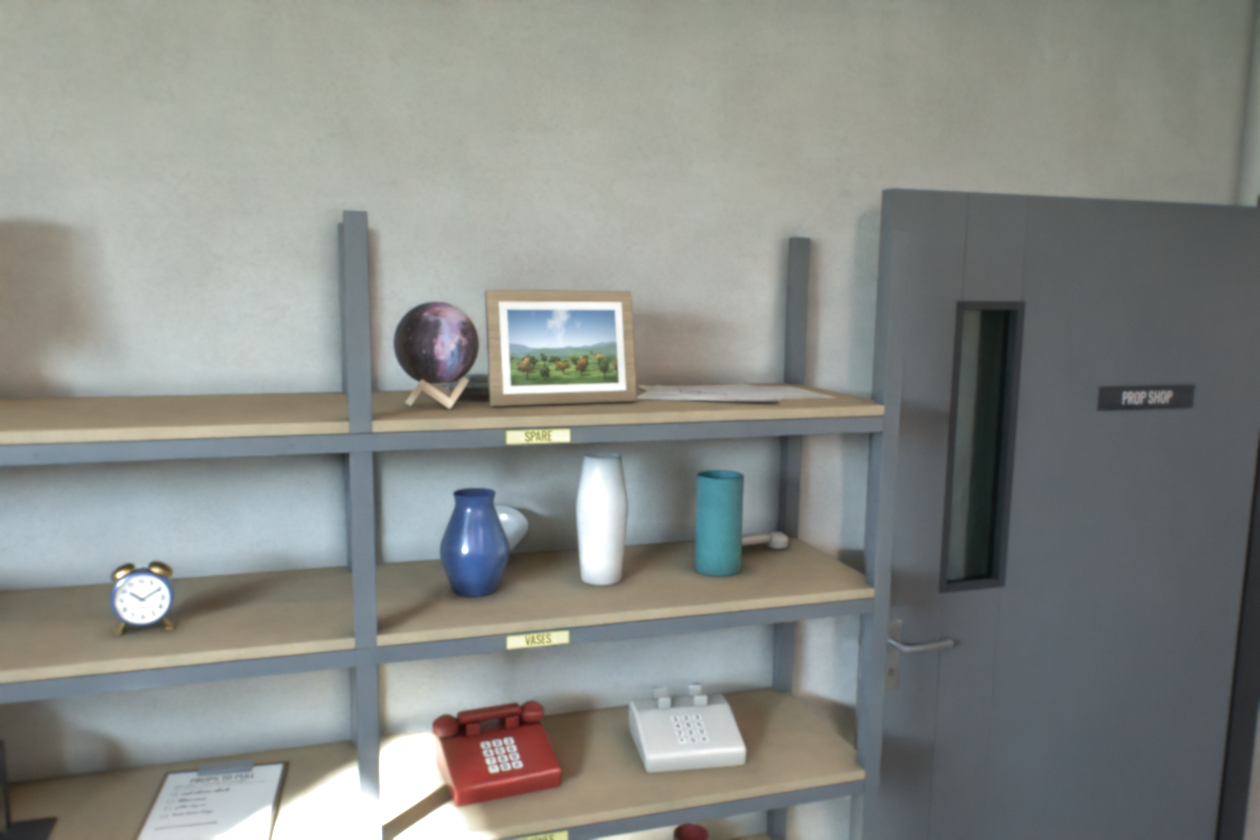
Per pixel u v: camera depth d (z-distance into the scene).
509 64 1.953
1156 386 2.388
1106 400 2.346
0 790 1.812
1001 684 2.372
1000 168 2.341
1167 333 2.378
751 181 2.148
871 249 2.264
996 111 2.315
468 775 1.806
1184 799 2.622
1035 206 2.208
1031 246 2.220
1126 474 2.401
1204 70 2.487
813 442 2.289
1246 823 2.931
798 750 2.012
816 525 2.323
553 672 2.167
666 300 2.126
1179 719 2.574
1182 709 2.573
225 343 1.863
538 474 2.092
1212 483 2.493
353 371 1.523
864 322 2.285
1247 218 2.405
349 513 1.930
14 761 1.852
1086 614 2.424
